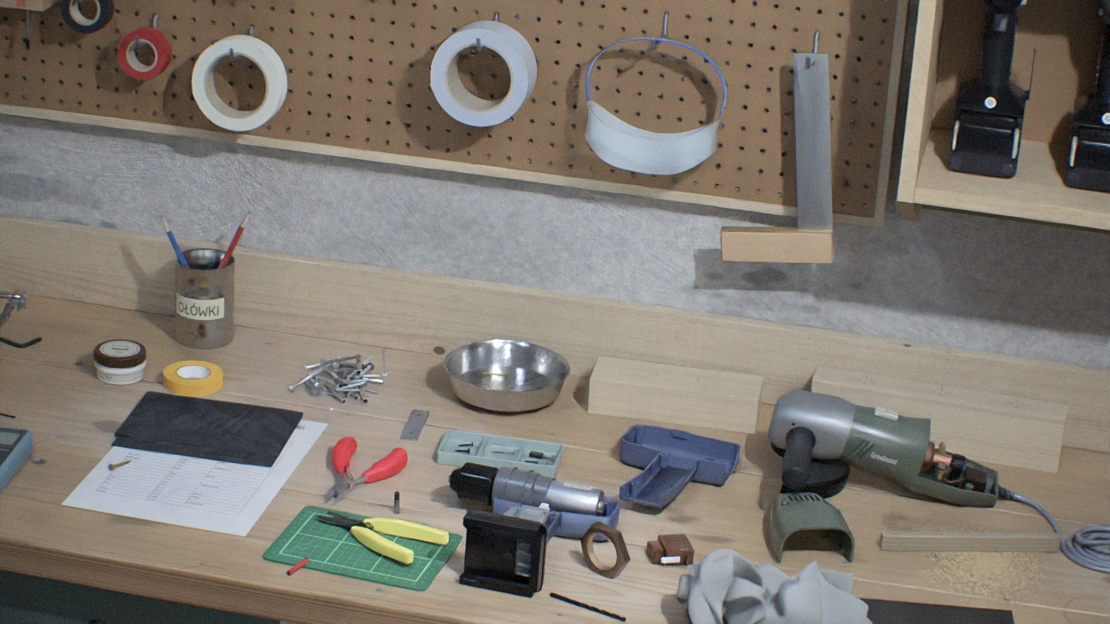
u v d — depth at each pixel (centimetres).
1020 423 286.7
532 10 289.4
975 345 295.2
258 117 295.6
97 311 314.3
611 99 291.3
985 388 294.4
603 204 299.0
